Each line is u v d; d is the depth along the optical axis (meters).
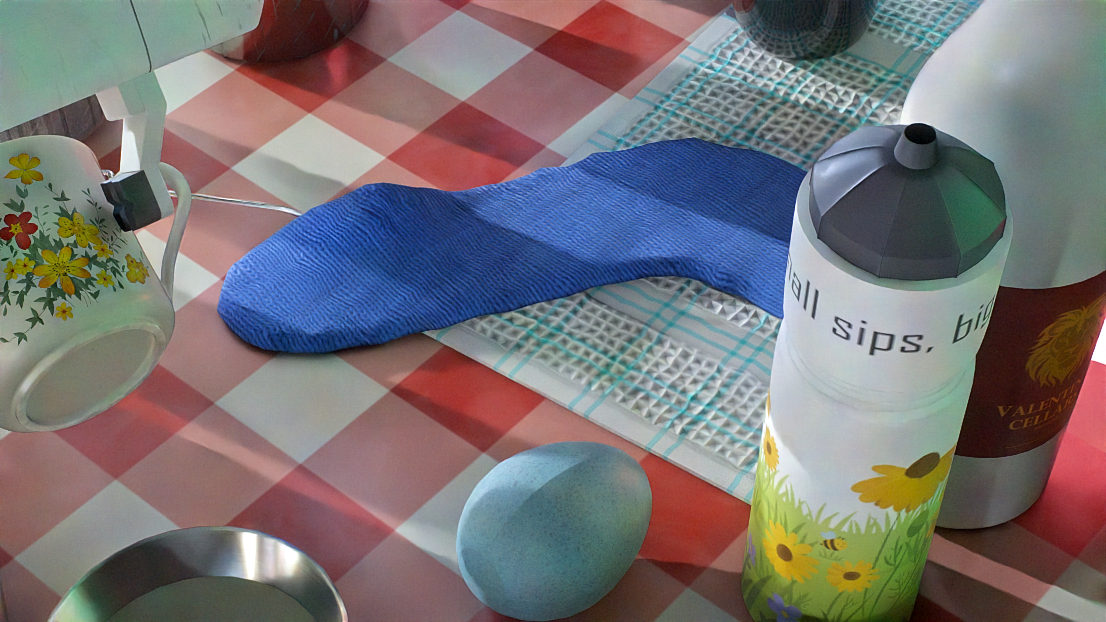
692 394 0.779
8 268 0.633
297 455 0.767
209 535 0.690
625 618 0.708
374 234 0.822
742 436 0.763
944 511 0.720
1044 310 0.636
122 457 0.769
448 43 0.945
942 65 0.616
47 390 0.652
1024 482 0.713
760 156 0.865
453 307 0.806
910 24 0.940
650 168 0.862
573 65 0.931
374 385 0.792
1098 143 0.596
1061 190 0.600
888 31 0.937
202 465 0.765
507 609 0.680
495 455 0.764
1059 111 0.591
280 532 0.741
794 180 0.853
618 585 0.719
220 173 0.885
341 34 0.944
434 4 0.967
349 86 0.925
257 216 0.864
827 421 0.601
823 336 0.578
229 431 0.777
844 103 0.901
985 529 0.731
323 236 0.830
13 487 0.760
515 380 0.790
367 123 0.906
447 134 0.899
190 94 0.925
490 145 0.892
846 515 0.629
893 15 0.946
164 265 0.683
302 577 0.683
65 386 0.657
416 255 0.819
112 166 0.890
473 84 0.923
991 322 0.642
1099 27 0.581
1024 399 0.671
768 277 0.812
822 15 0.894
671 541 0.732
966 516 0.720
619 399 0.779
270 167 0.886
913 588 0.679
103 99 0.657
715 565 0.724
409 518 0.744
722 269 0.816
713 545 0.730
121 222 0.659
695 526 0.737
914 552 0.655
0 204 0.640
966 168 0.555
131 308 0.643
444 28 0.954
